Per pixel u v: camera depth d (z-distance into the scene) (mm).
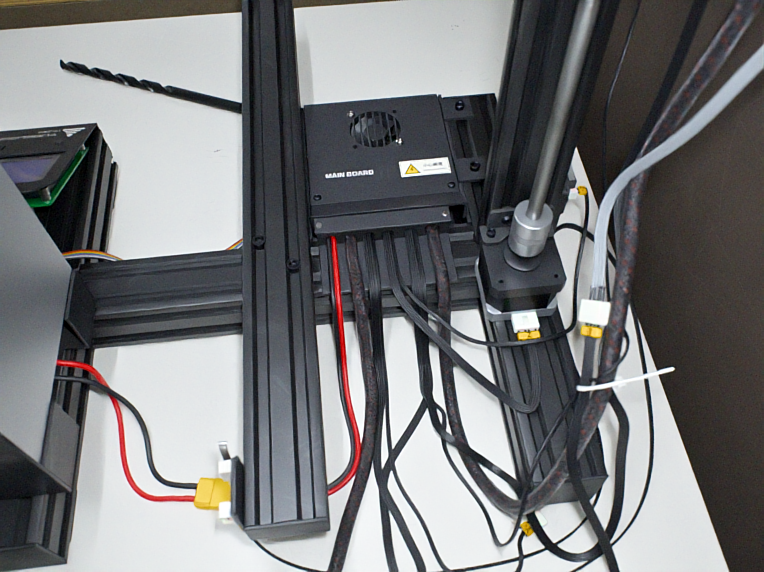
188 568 378
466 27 633
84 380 392
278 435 353
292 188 452
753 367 423
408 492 400
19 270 329
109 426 424
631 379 306
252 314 393
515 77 315
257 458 352
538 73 322
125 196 525
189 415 427
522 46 301
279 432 354
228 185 530
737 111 414
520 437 376
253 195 448
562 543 384
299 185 445
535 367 390
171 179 534
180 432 421
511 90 322
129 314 420
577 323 461
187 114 573
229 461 335
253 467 344
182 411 429
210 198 523
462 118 504
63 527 383
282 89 504
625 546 383
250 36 530
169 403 432
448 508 395
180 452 414
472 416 425
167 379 441
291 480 340
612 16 294
